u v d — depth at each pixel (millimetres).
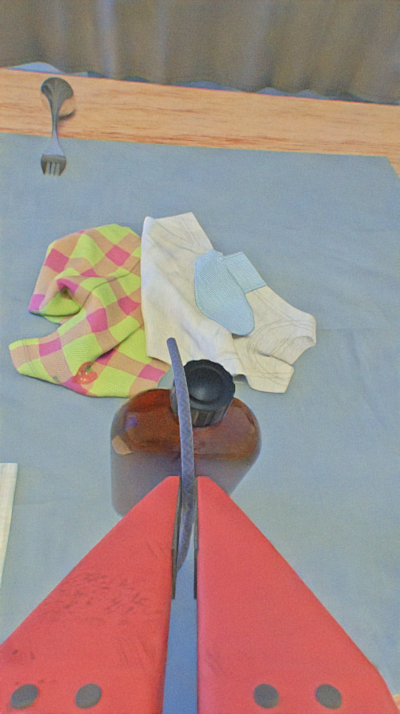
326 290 576
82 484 399
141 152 664
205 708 77
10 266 514
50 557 365
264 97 806
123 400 448
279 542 400
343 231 643
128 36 718
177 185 638
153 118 717
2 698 78
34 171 605
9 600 346
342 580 392
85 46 724
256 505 414
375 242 642
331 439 463
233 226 612
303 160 721
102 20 692
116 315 480
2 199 568
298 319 537
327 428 469
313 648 89
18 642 90
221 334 474
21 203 570
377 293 588
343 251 621
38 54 737
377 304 577
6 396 431
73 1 669
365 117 826
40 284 491
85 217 575
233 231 606
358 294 581
